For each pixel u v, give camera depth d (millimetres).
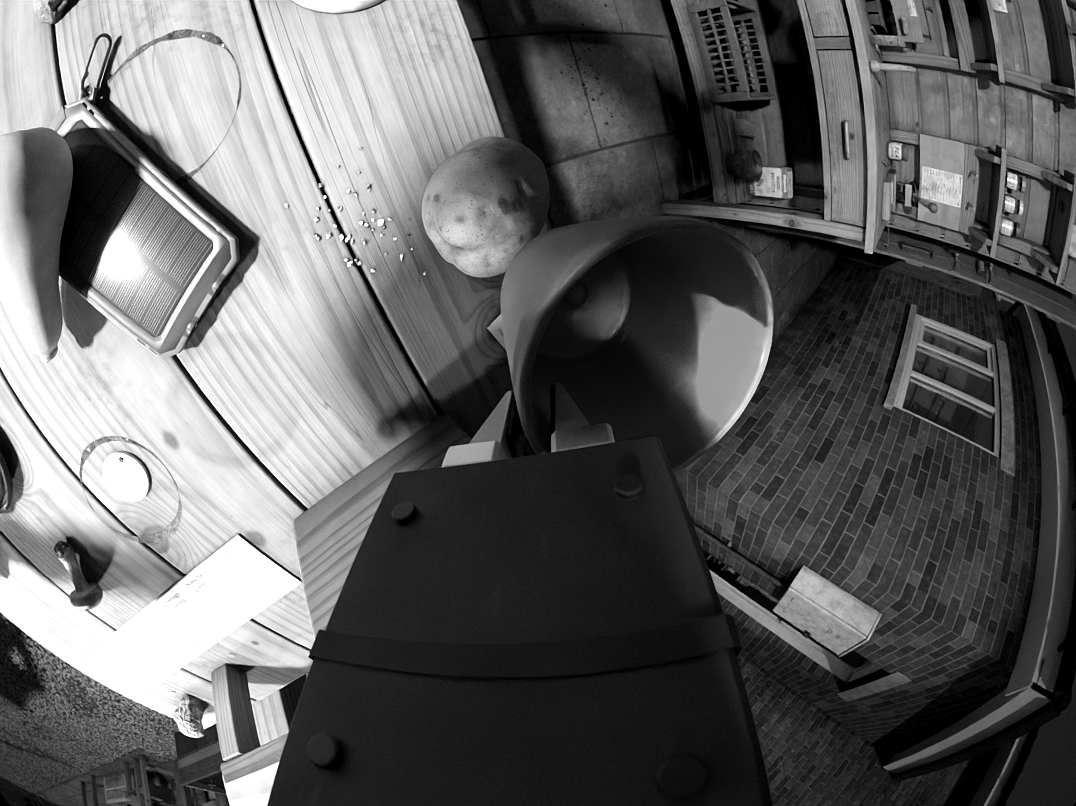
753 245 1966
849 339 2422
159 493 158
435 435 257
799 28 770
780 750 1973
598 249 92
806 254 2641
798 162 1209
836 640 1319
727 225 1720
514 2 725
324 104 150
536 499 76
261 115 131
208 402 173
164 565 166
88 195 74
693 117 1308
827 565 1406
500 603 56
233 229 149
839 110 617
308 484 230
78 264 83
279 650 249
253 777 125
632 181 1253
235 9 85
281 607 241
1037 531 691
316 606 165
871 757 1411
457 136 205
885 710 1285
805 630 1535
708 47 858
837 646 1329
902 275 2828
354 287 207
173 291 128
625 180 1232
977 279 849
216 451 181
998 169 419
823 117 670
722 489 1899
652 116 1185
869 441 1721
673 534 61
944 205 709
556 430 112
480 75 192
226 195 139
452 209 170
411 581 62
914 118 648
